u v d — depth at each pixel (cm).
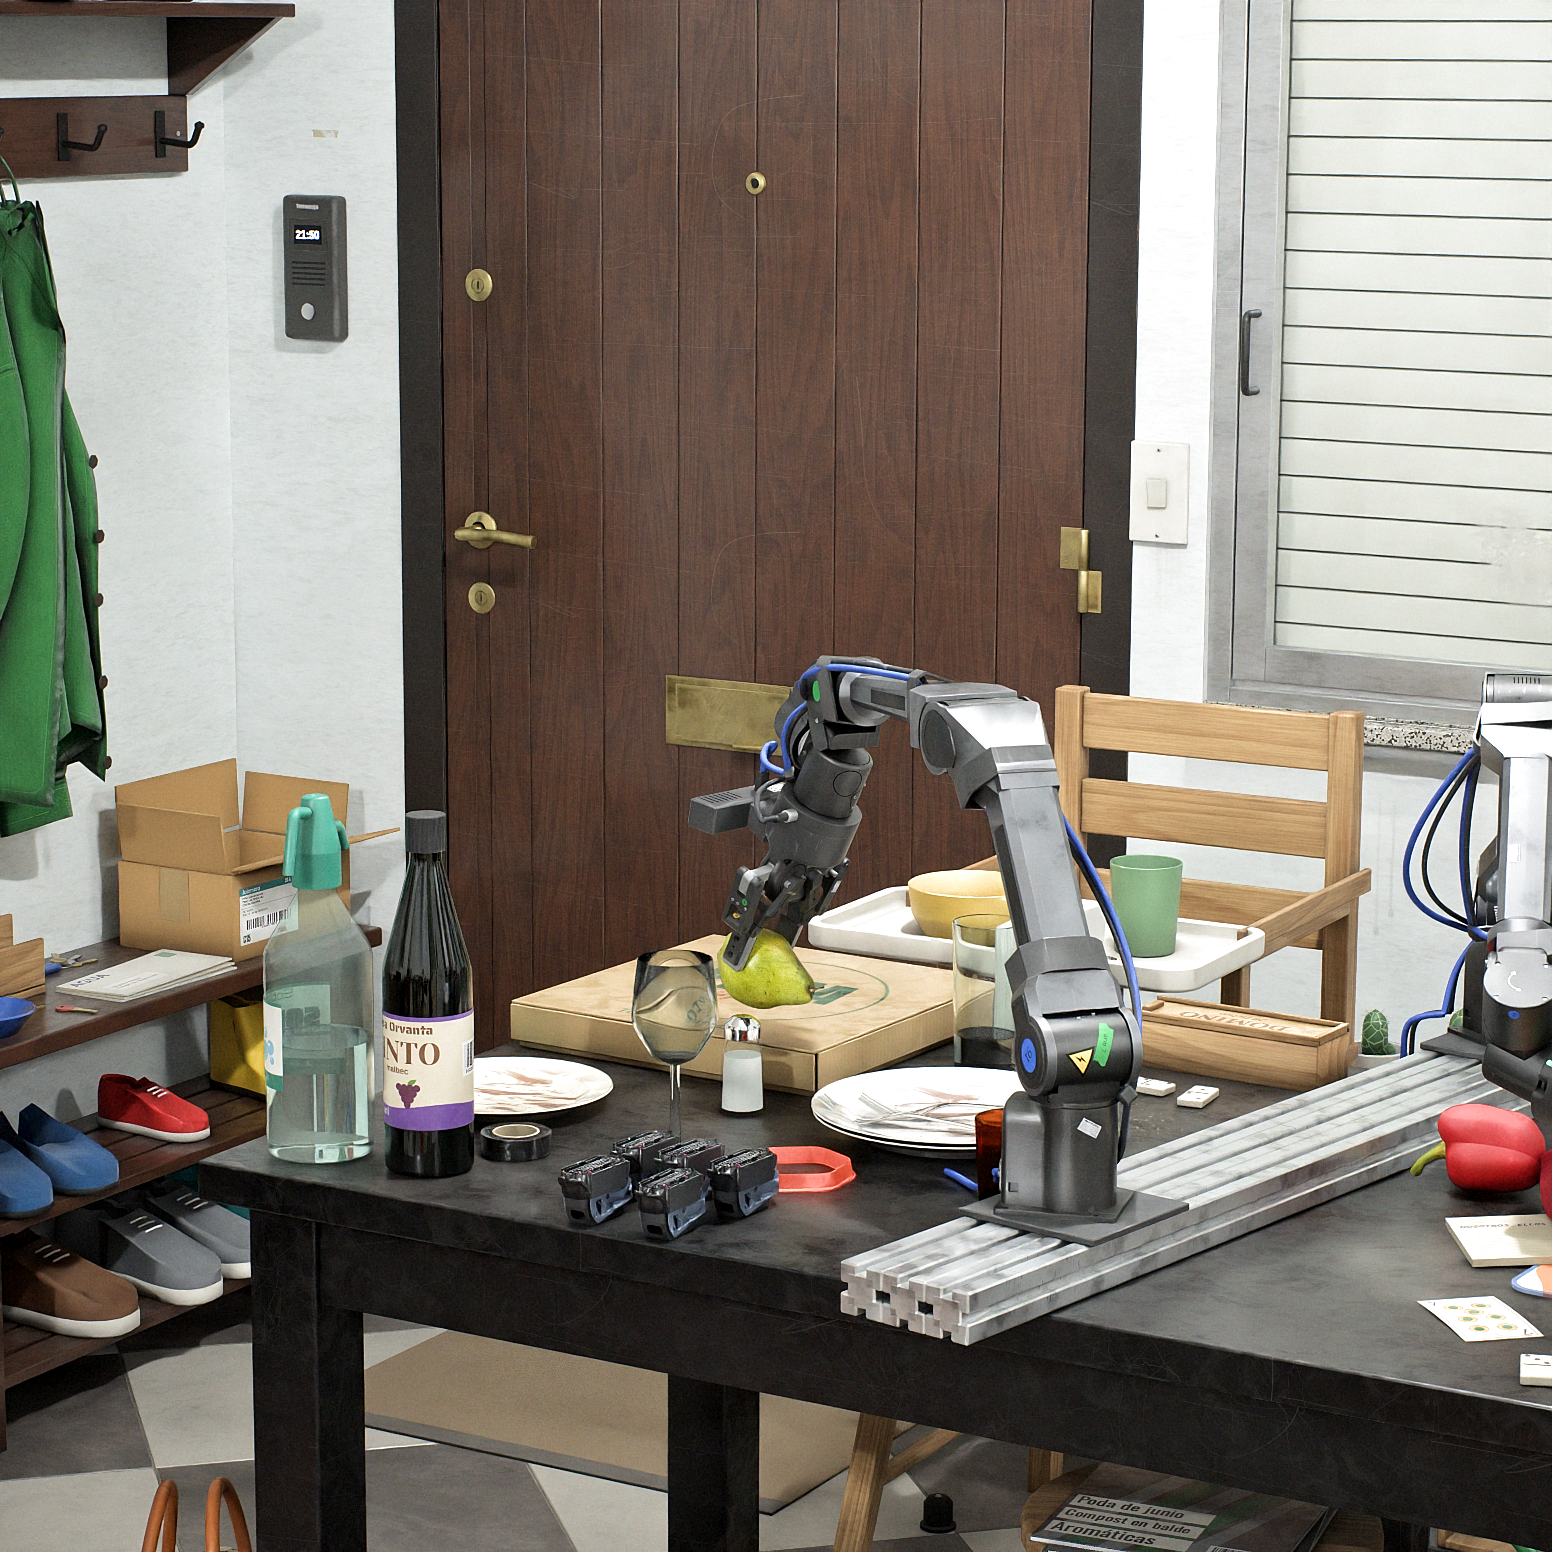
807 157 490.7
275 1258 337.0
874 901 409.5
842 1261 295.8
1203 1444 295.4
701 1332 316.8
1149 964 388.2
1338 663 467.1
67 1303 494.3
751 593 504.6
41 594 486.2
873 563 494.9
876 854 501.3
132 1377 507.3
